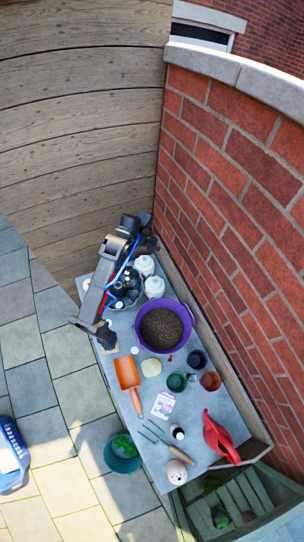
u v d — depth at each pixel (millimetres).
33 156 525
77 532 815
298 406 445
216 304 739
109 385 856
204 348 926
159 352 802
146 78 477
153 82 496
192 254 789
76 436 1247
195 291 884
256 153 354
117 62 408
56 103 433
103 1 266
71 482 1041
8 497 859
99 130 562
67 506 926
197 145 514
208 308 815
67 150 568
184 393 810
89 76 412
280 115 272
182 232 805
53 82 384
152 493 1071
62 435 1231
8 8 198
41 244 848
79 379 1492
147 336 861
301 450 457
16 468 959
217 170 482
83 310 494
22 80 342
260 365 579
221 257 608
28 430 1198
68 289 1287
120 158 688
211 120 425
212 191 535
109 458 1109
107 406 1410
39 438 1183
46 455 1121
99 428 1308
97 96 469
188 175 615
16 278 1884
